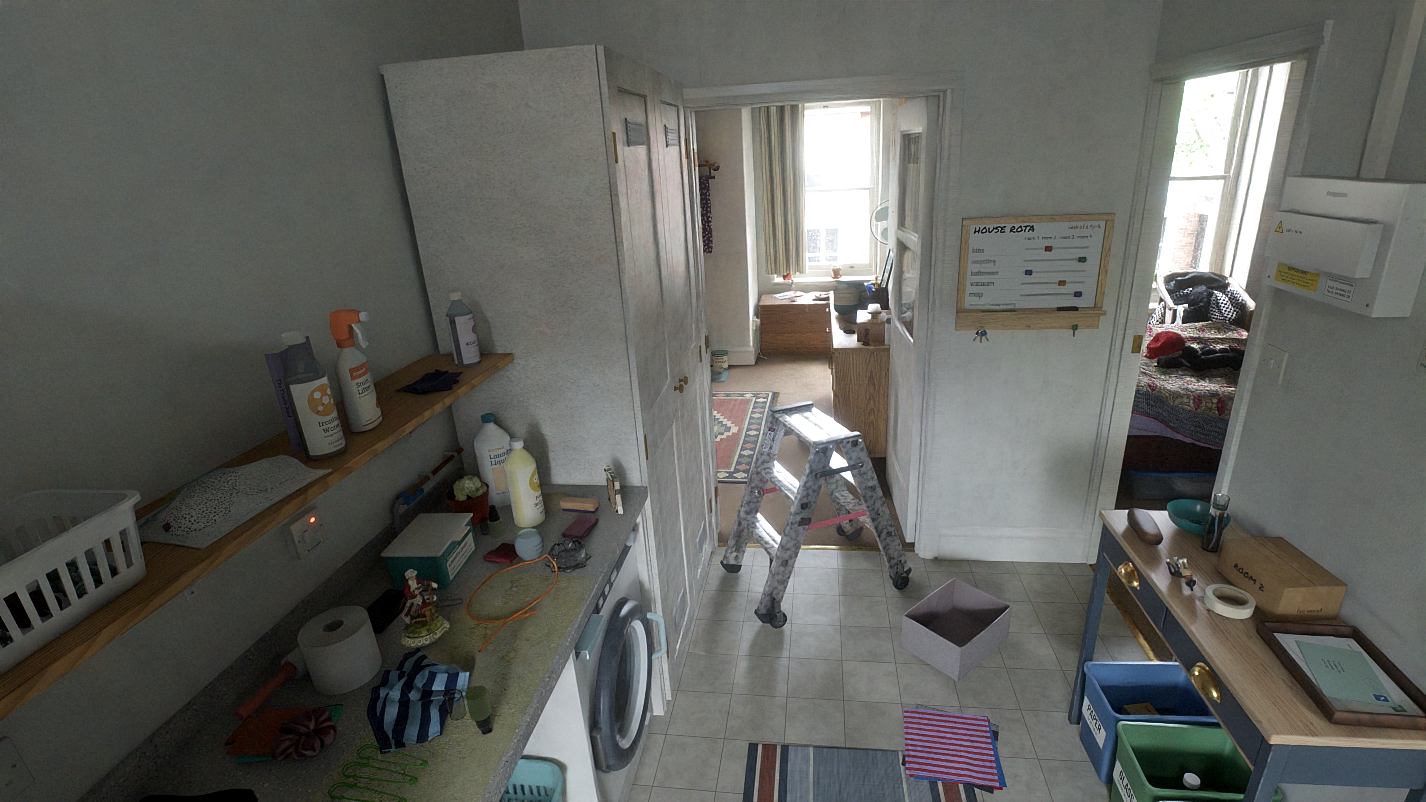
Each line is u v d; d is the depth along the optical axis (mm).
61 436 975
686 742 2195
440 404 1522
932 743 2130
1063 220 2499
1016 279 2608
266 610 1353
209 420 1226
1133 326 2592
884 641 2596
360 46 1635
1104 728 1915
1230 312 4785
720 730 2234
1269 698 1241
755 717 2278
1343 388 1463
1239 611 1445
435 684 1243
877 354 3700
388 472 1751
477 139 1711
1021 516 2979
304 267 1460
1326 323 1513
